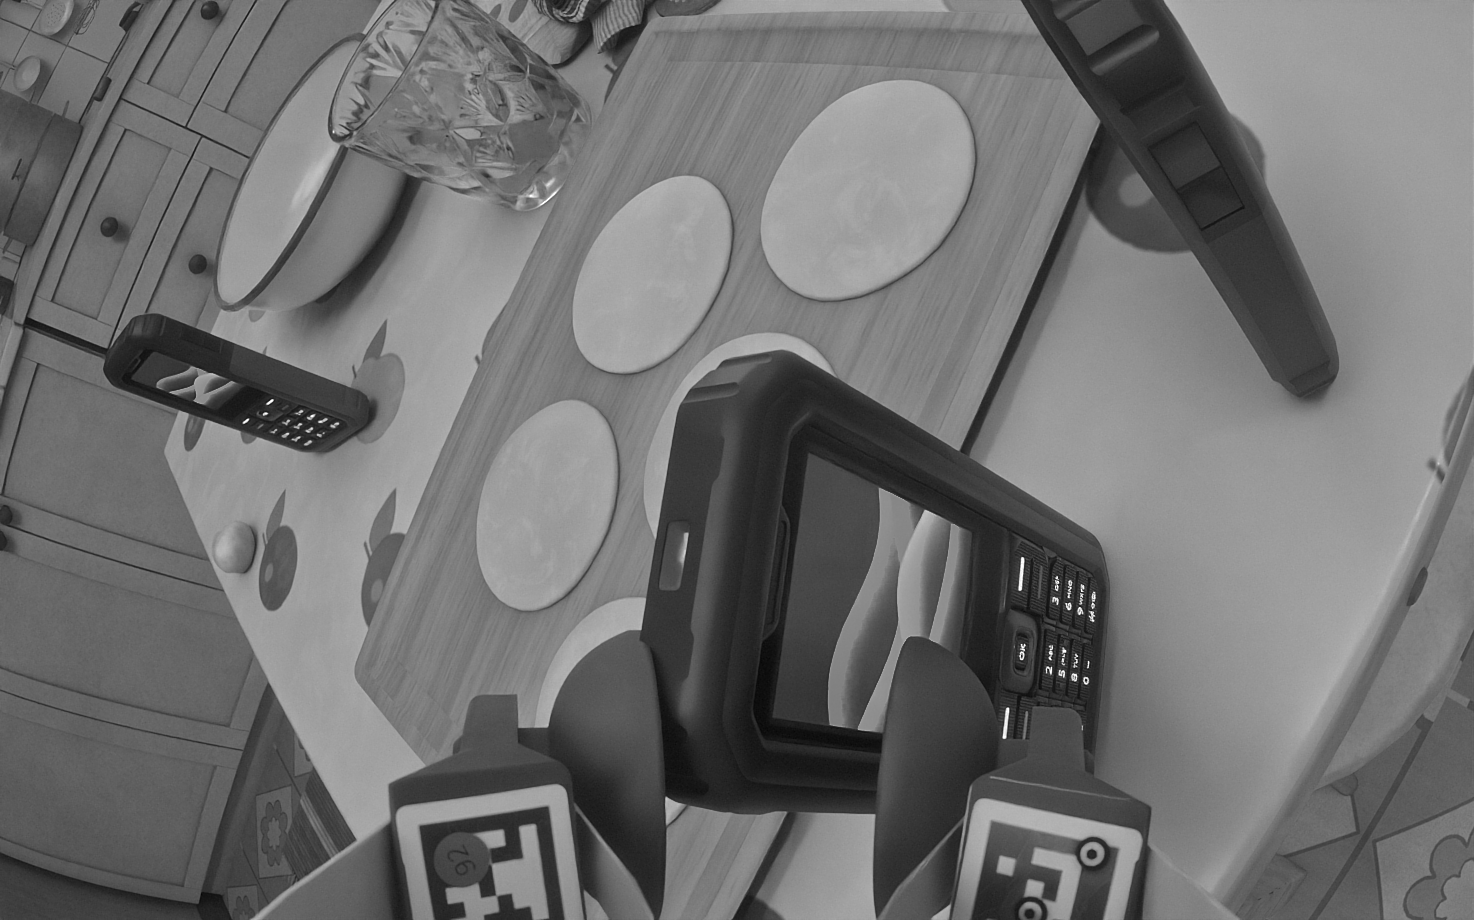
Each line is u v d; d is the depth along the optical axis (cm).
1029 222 25.3
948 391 25.7
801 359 14.0
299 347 56.4
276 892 191.4
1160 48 11.1
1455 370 18.2
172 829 189.7
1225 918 7.4
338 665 43.4
